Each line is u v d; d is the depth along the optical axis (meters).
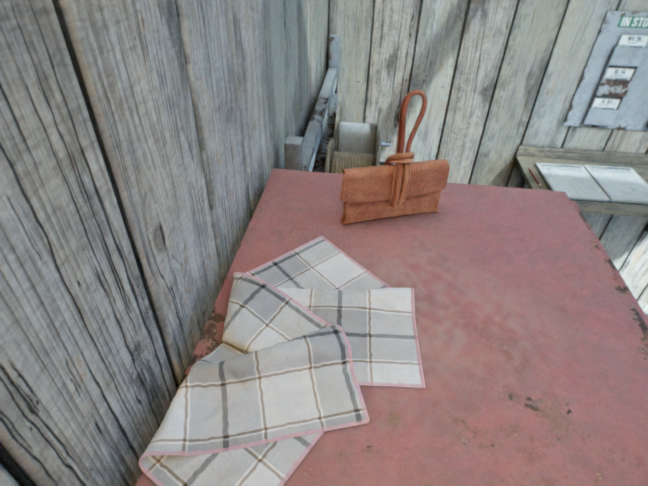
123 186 0.380
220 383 0.478
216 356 0.517
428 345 0.544
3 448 0.280
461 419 0.468
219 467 0.420
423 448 0.442
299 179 0.858
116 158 0.364
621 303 0.611
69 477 0.342
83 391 0.349
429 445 0.444
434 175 0.721
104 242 0.359
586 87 1.860
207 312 0.632
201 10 0.511
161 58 0.425
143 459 0.421
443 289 0.624
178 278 0.516
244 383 0.479
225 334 0.529
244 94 0.717
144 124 0.404
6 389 0.270
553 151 2.040
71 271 0.320
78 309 0.333
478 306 0.600
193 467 0.420
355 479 0.417
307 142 1.265
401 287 0.625
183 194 0.507
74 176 0.314
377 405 0.478
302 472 0.420
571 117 1.943
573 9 1.698
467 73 1.886
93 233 0.343
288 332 0.542
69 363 0.328
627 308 0.604
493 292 0.622
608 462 0.436
